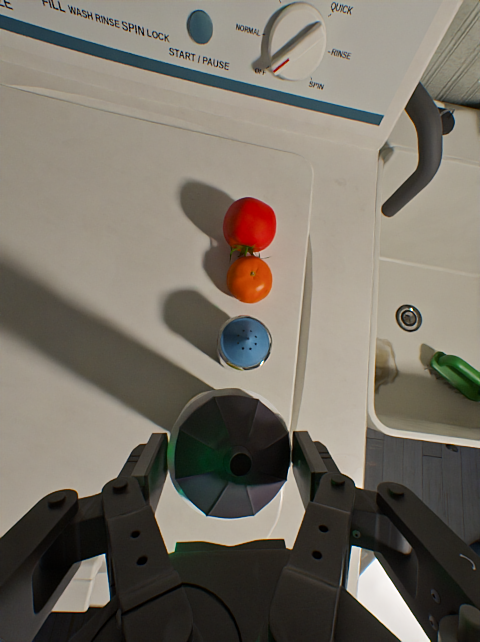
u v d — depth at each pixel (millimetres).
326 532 87
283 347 372
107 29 361
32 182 370
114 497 107
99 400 333
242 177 409
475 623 71
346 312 398
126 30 360
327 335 388
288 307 382
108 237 369
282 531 337
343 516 92
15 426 318
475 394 770
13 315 338
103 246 367
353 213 428
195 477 138
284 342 373
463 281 872
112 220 374
